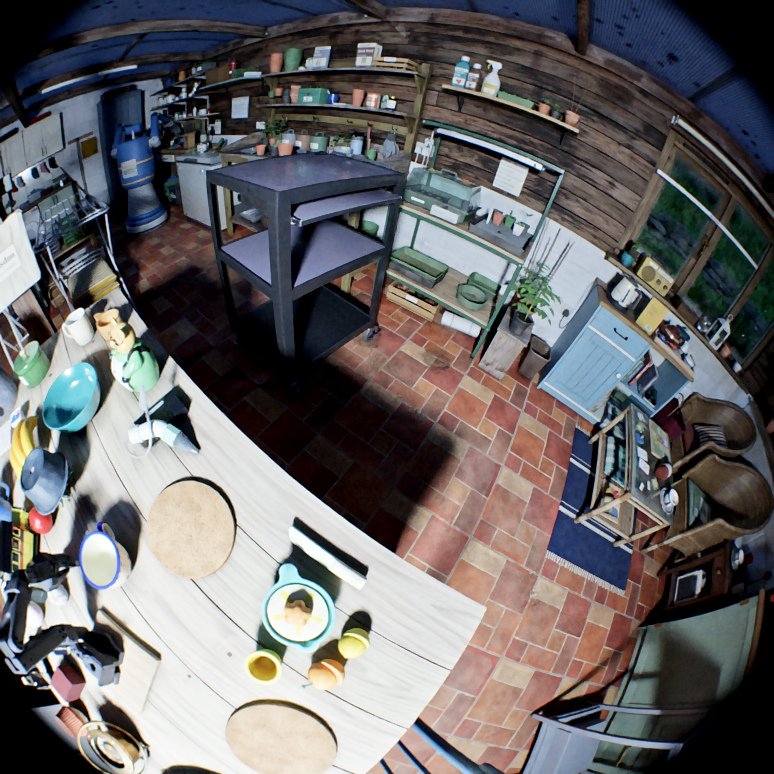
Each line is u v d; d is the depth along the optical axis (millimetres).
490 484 1389
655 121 683
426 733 271
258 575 403
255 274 1077
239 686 258
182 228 2655
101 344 626
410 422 1559
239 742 170
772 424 620
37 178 1444
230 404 1434
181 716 174
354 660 333
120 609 272
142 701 156
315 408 1518
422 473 1382
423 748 505
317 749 193
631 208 1137
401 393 1673
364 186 962
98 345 621
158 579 342
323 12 1053
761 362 808
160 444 507
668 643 516
